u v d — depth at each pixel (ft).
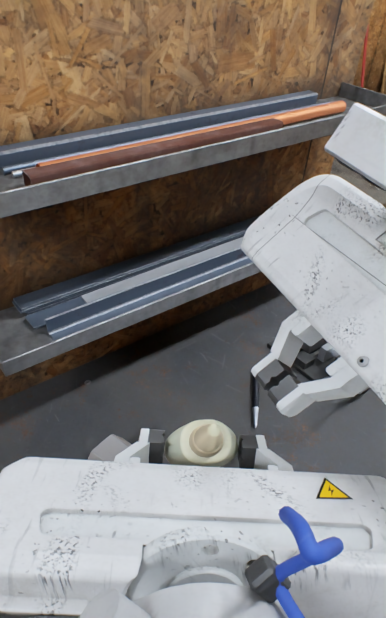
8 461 1.963
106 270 2.073
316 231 0.956
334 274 0.883
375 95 2.224
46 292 1.935
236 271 2.112
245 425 2.158
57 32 1.451
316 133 1.892
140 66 1.672
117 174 1.451
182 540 0.622
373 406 2.278
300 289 0.909
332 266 0.893
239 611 0.502
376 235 0.866
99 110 1.676
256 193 2.435
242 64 1.923
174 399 2.255
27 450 2.007
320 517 0.730
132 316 1.871
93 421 2.136
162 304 1.939
